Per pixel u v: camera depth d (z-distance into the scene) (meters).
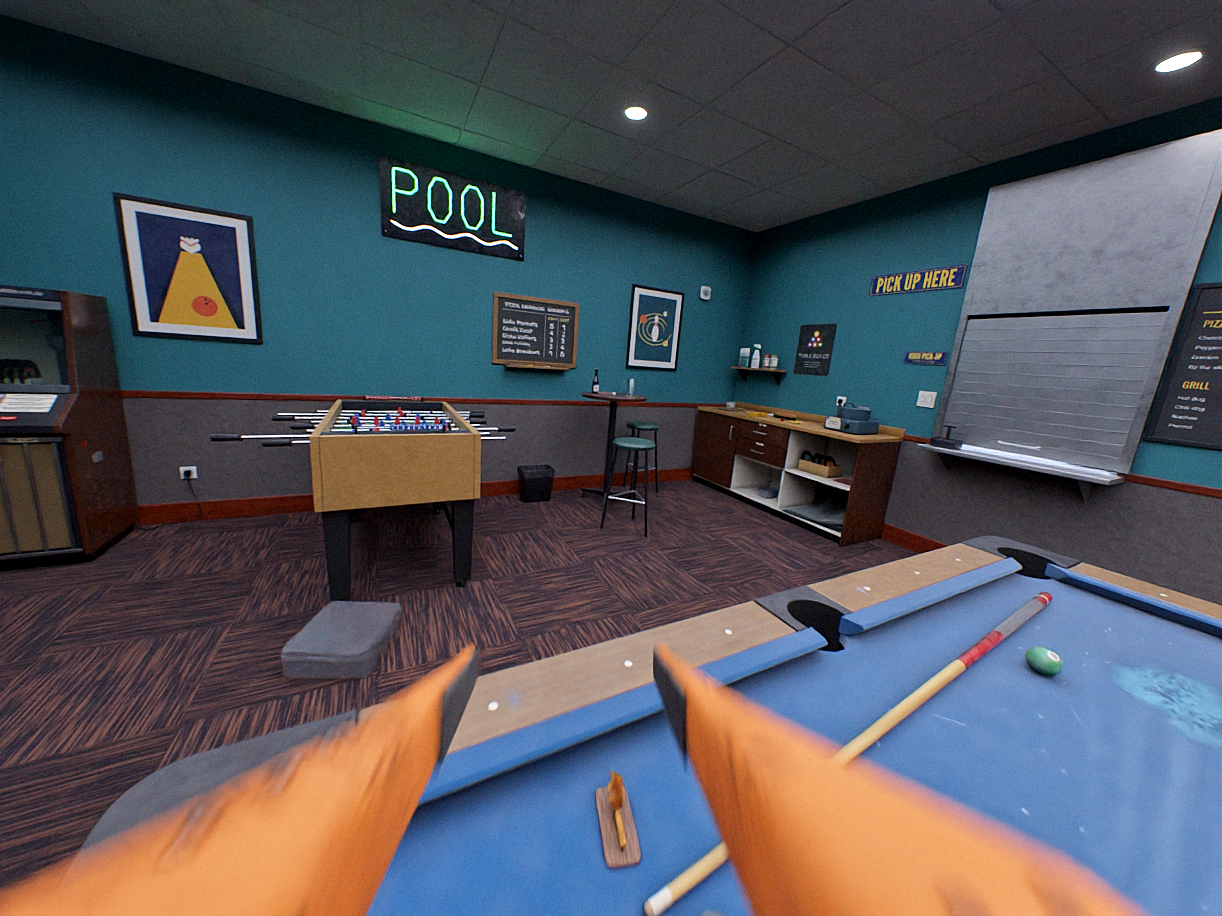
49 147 2.386
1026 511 2.849
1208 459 2.214
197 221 2.715
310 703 1.590
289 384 3.121
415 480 2.124
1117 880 0.526
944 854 0.053
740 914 0.466
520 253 3.664
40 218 2.424
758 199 3.889
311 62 2.428
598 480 4.528
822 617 1.038
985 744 0.712
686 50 2.117
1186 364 2.261
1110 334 2.470
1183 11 1.706
